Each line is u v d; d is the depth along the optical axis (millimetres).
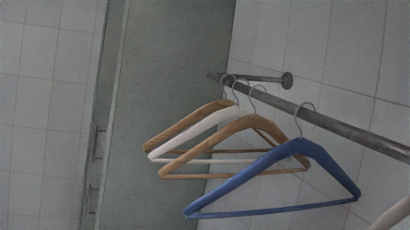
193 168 1449
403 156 355
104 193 1364
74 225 1923
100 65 1897
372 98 716
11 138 1859
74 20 1947
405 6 663
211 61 1469
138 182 1396
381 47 717
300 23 1045
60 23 1930
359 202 674
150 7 1415
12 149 1859
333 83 858
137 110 1398
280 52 1128
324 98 881
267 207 1013
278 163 1017
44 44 1910
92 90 1963
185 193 1440
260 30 1275
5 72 1861
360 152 714
